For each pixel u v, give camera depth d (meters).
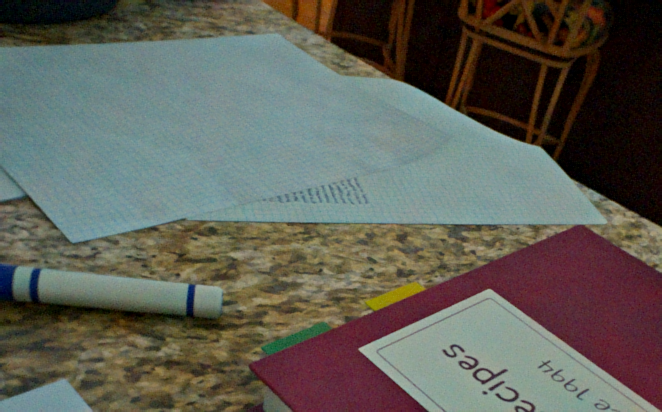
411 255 0.439
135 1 0.627
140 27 0.599
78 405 0.302
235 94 0.546
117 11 0.612
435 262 0.438
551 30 1.975
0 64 0.503
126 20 0.603
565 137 2.449
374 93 0.603
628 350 0.363
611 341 0.365
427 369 0.322
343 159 0.508
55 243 0.379
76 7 0.573
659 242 0.511
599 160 2.513
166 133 0.483
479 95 2.725
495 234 0.477
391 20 2.769
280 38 0.647
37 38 0.544
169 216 0.416
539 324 0.364
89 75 0.520
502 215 0.496
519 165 0.559
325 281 0.402
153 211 0.417
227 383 0.330
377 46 2.950
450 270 0.435
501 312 0.365
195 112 0.511
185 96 0.527
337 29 3.046
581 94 2.368
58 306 0.346
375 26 2.921
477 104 2.744
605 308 0.387
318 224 0.443
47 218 0.393
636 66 2.327
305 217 0.445
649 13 2.252
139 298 0.344
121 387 0.316
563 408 0.321
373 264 0.424
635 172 2.448
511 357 0.340
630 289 0.405
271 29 0.659
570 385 0.333
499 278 0.388
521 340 0.351
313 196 0.465
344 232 0.443
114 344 0.335
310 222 0.443
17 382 0.308
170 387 0.322
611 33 2.341
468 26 2.125
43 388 0.305
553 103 2.146
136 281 0.346
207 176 0.455
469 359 0.333
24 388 0.306
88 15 0.585
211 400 0.321
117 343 0.335
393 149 0.534
